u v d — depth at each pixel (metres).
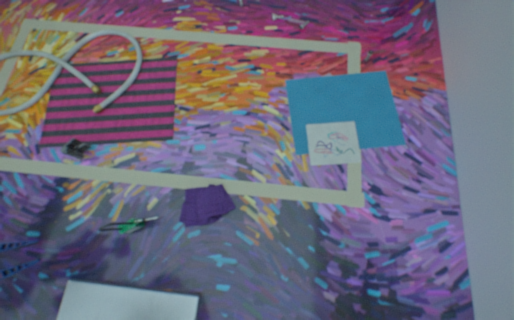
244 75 0.661
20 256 0.545
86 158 0.606
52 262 0.540
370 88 0.639
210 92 0.649
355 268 0.520
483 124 0.511
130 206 0.570
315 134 0.607
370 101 0.629
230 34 0.701
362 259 0.525
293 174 0.581
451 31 0.634
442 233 0.535
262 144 0.604
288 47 0.683
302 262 0.526
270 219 0.553
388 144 0.595
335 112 0.623
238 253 0.535
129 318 0.489
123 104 0.643
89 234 0.554
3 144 0.623
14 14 0.743
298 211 0.557
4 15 0.743
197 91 0.651
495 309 0.448
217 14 0.722
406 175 0.573
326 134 0.606
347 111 0.622
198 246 0.541
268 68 0.665
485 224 0.484
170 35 0.705
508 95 0.462
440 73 0.647
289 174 0.581
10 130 0.633
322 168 0.583
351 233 0.540
